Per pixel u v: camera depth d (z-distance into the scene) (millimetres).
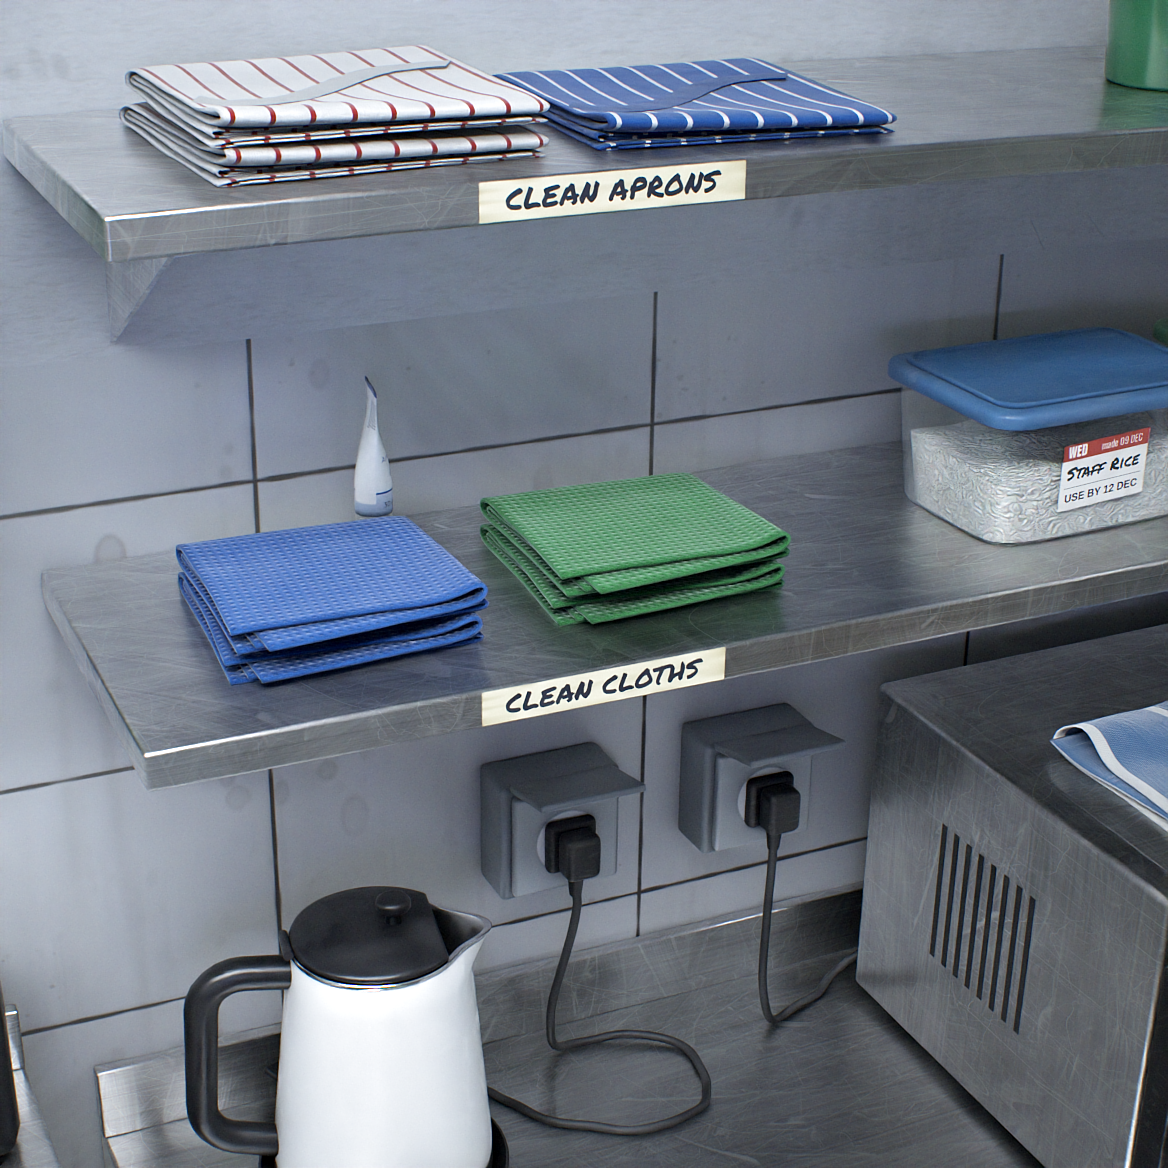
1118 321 1694
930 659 1743
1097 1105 1444
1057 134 1254
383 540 1350
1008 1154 1553
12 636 1392
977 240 1605
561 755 1600
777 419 1588
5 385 1326
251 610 1246
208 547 1331
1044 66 1480
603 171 1135
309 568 1307
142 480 1390
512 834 1564
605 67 1420
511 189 1115
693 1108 1592
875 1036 1691
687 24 1434
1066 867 1436
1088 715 1582
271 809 1527
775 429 1591
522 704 1241
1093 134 1264
